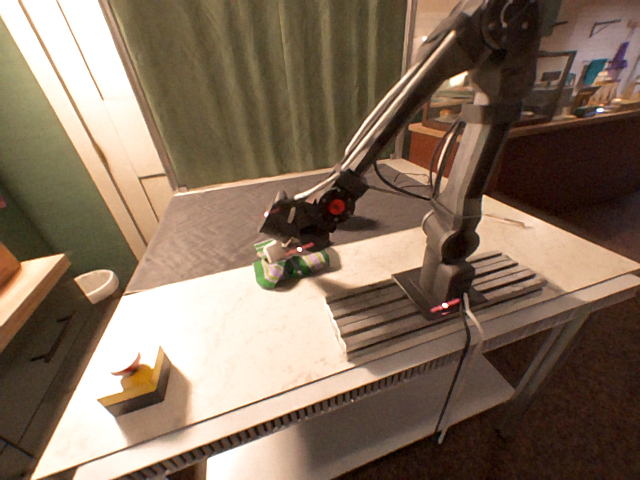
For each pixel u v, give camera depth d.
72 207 1.480
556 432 1.072
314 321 0.512
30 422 0.607
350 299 0.502
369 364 0.434
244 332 0.500
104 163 1.433
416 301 0.480
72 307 0.816
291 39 1.039
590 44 4.418
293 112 1.174
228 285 0.618
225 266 0.680
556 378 1.251
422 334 0.469
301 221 0.386
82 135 1.335
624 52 4.645
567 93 1.990
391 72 1.227
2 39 1.112
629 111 2.018
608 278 0.568
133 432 0.367
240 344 0.478
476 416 1.135
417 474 0.985
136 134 1.422
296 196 0.360
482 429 1.093
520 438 1.061
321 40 1.076
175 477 1.020
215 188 1.187
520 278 0.525
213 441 0.356
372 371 0.423
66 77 1.229
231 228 0.854
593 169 2.410
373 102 1.255
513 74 0.296
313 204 0.417
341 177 0.347
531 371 0.860
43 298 0.695
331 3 1.020
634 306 1.581
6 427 0.555
